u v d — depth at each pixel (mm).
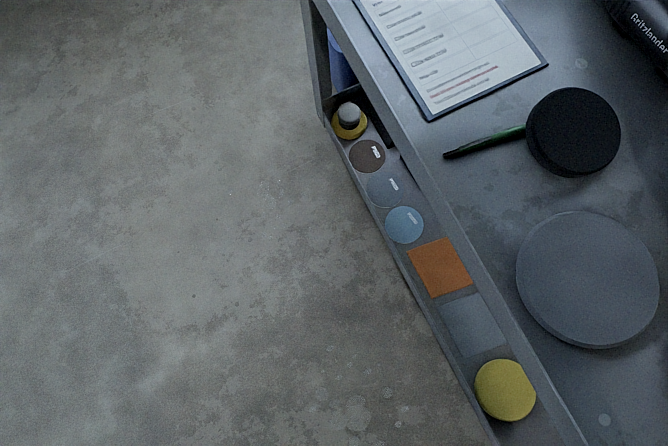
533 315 427
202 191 993
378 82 529
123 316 924
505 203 481
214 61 1087
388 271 926
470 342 782
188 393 876
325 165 998
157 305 927
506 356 774
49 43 1122
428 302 805
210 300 925
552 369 433
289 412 859
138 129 1043
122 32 1122
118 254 961
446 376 865
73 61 1104
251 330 905
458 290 809
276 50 1088
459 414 845
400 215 849
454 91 516
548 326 421
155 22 1126
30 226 988
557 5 548
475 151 499
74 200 1000
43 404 882
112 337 913
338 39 536
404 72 526
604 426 417
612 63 523
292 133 1024
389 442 837
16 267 963
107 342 910
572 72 521
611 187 481
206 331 908
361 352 884
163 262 952
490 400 737
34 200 1005
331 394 864
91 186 1008
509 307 451
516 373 747
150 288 937
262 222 967
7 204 1005
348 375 873
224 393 873
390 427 844
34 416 876
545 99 475
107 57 1103
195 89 1067
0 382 897
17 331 924
